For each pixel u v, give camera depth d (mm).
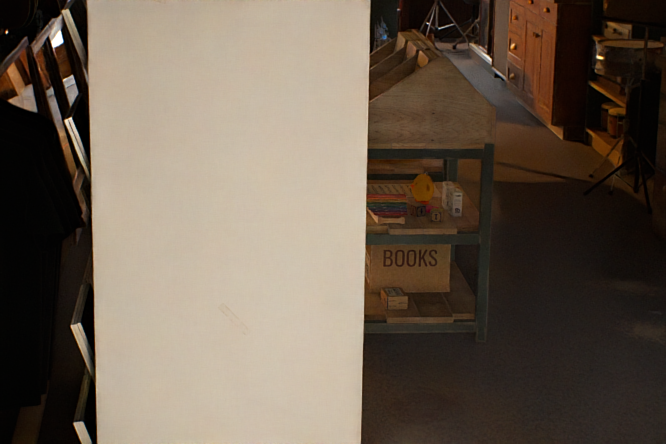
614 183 8322
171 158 2418
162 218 2442
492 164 5527
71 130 2422
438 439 4776
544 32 9640
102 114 2392
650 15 7589
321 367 2526
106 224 2437
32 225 3580
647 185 8287
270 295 2488
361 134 2433
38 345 3697
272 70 2396
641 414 5009
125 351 2492
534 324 5910
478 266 5622
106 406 2513
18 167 3559
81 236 7073
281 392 2531
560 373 5378
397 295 5743
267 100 2407
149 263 2458
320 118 2421
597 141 9155
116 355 2493
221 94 2399
